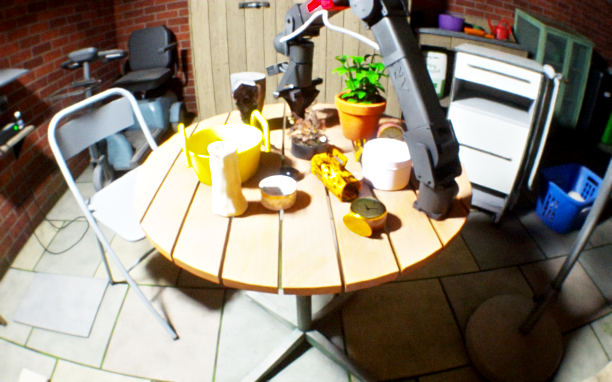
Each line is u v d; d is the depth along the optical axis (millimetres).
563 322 1034
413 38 480
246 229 498
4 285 1102
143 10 2362
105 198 1021
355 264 438
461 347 1026
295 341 1005
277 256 450
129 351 977
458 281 1307
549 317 1014
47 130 1637
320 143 683
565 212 1440
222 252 456
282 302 1238
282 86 742
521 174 1557
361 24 2022
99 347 964
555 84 1206
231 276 415
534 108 1229
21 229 1365
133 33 2287
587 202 1330
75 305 1099
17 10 1106
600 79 2307
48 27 1460
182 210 535
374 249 462
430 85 482
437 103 484
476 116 1428
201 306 1199
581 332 965
